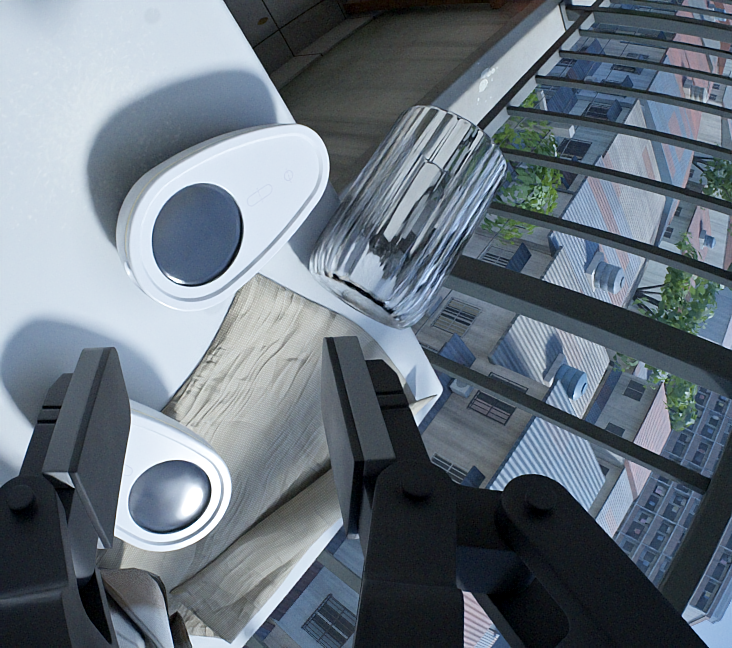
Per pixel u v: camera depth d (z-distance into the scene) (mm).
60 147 161
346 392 95
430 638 51
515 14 866
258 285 251
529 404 457
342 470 94
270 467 301
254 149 190
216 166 182
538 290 513
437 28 939
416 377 380
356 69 940
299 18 1088
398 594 56
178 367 235
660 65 678
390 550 67
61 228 173
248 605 303
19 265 165
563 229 565
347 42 1070
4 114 139
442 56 842
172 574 271
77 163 169
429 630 52
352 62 973
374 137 744
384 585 58
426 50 883
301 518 315
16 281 166
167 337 226
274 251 213
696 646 52
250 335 258
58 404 89
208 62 190
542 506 72
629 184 569
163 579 267
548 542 69
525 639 74
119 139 177
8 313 167
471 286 563
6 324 168
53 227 171
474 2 924
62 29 141
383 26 1058
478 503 80
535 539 69
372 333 327
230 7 957
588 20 850
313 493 322
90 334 197
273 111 223
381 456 82
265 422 286
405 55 901
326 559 445
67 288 183
